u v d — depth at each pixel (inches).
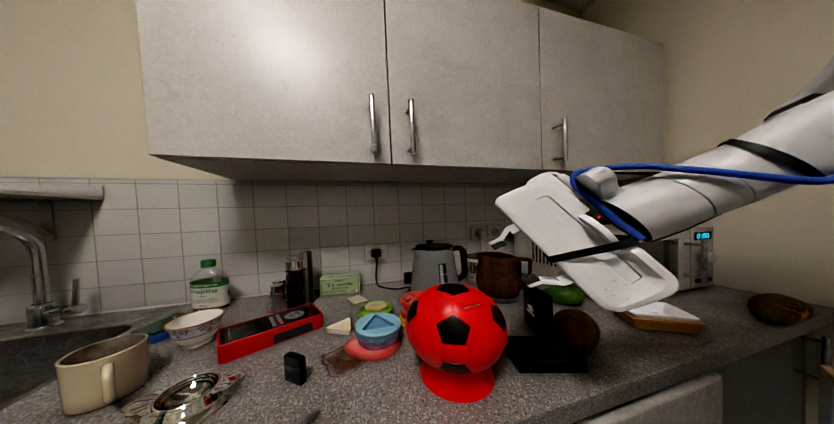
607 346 16.30
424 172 25.81
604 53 28.52
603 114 28.68
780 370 21.27
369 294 28.02
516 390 12.53
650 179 8.37
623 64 29.53
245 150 17.72
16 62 22.42
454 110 22.76
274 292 23.55
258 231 28.40
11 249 22.37
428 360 11.74
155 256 25.56
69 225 23.51
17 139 22.55
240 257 27.91
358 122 20.12
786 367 21.60
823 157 6.12
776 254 24.65
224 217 27.35
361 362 15.22
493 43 23.89
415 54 21.49
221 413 11.53
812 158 6.21
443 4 22.19
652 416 13.53
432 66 22.00
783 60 23.69
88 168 24.07
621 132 29.68
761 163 6.69
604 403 12.34
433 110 22.12
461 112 22.99
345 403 11.95
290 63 18.49
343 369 14.56
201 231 26.73
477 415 11.06
